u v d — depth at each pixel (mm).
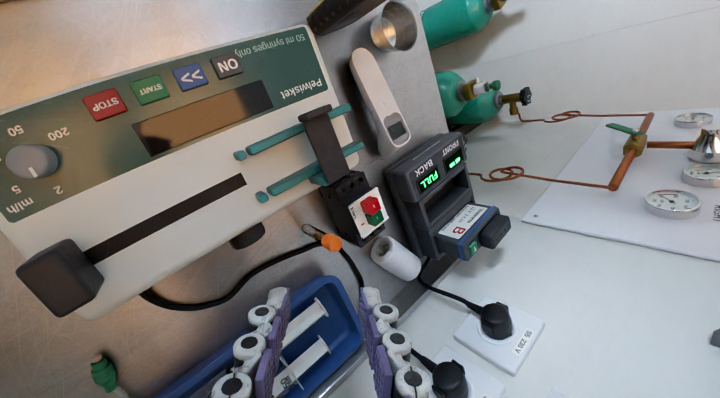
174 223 209
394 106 354
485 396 277
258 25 283
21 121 152
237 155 214
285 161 255
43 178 161
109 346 239
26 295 202
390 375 113
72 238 173
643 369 252
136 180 191
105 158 179
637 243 376
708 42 580
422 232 417
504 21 915
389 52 387
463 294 421
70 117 166
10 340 197
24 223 158
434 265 484
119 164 184
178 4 240
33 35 187
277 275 329
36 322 207
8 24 178
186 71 198
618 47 720
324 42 328
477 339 336
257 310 148
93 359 228
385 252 413
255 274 307
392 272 401
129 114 184
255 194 240
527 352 303
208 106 212
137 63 229
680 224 371
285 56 243
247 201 239
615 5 681
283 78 244
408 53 408
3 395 196
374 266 419
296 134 240
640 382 244
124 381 248
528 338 313
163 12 234
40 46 191
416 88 426
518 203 578
